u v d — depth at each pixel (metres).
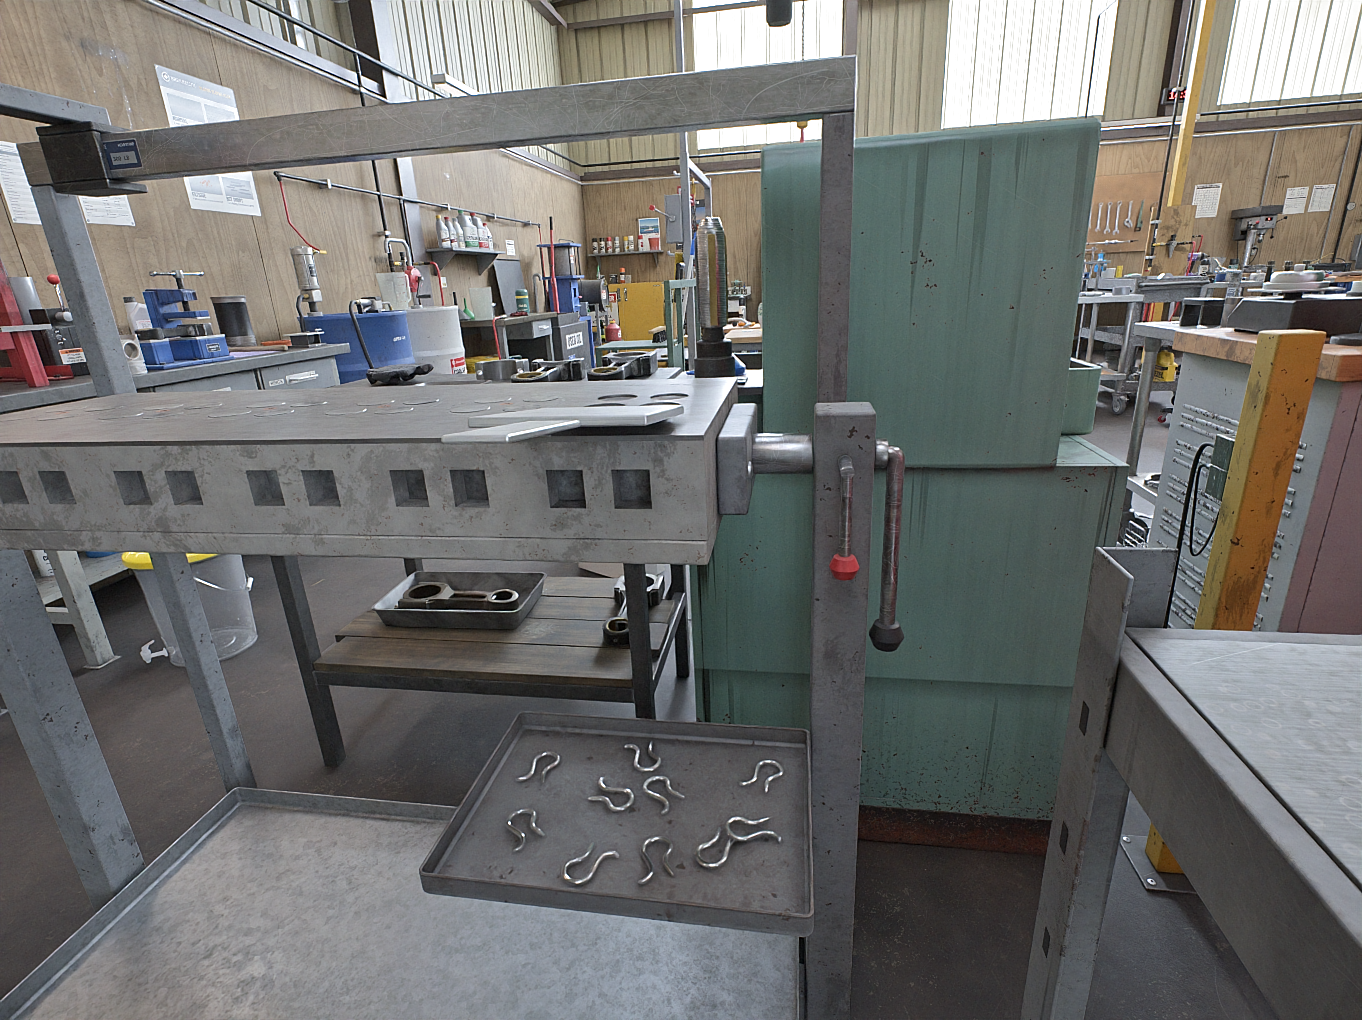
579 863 0.624
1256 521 1.041
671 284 3.270
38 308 2.309
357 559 3.007
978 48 7.964
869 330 1.054
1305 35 7.437
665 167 8.939
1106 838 0.374
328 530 0.651
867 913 1.225
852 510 0.700
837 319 0.901
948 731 1.270
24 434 0.723
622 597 1.765
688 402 0.710
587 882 0.604
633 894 0.589
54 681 1.030
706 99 0.843
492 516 0.616
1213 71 7.674
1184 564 1.536
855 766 0.801
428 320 4.243
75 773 1.061
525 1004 0.948
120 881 1.133
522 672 1.500
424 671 1.538
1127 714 0.299
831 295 0.893
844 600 0.734
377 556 0.652
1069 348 1.016
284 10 3.852
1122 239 8.152
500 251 6.028
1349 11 7.314
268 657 2.216
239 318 3.218
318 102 4.071
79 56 2.717
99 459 0.669
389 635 1.693
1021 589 1.158
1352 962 0.178
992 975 1.107
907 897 1.252
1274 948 0.207
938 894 1.255
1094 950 0.400
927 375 1.062
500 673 1.505
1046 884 0.385
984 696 1.234
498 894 0.586
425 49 5.596
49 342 2.254
